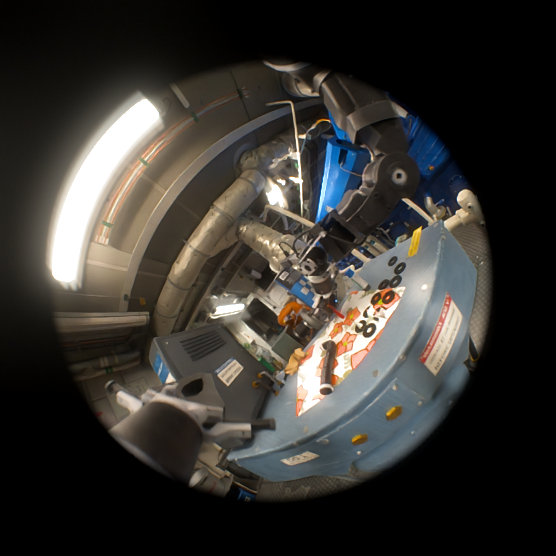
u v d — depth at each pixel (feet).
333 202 3.785
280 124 2.291
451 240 0.234
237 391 0.888
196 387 0.331
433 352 0.222
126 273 1.790
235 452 0.407
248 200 3.331
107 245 1.223
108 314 1.490
